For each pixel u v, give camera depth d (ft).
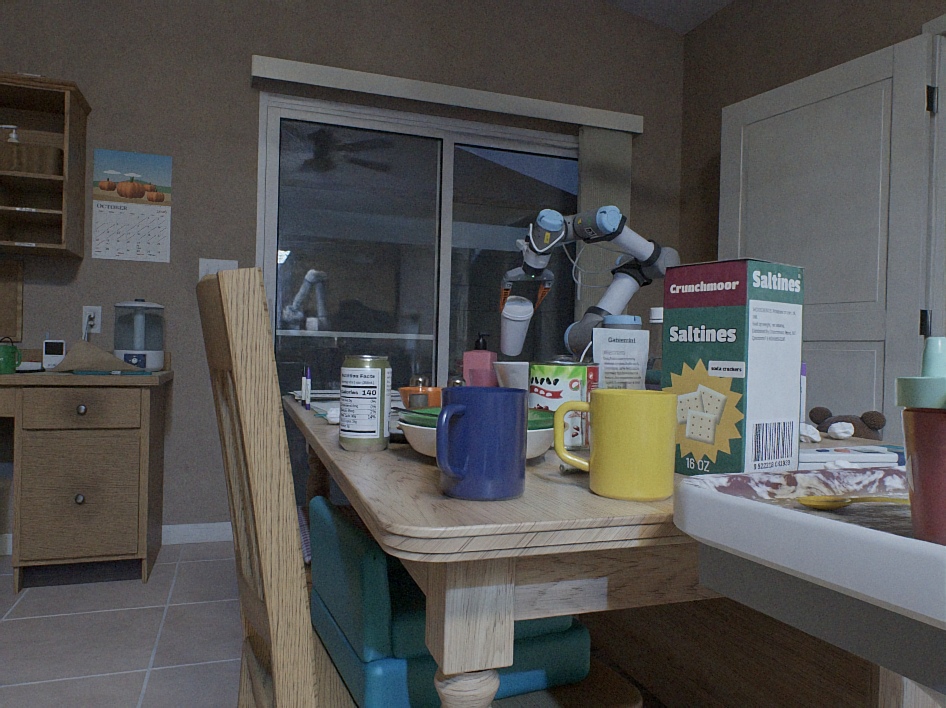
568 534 1.782
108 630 6.794
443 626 1.894
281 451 2.197
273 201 10.194
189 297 9.795
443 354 11.096
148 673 5.945
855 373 8.392
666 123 12.368
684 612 5.074
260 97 10.078
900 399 1.345
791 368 2.436
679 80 12.445
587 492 2.130
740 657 4.503
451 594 1.886
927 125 7.757
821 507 1.636
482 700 1.937
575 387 3.023
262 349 2.166
